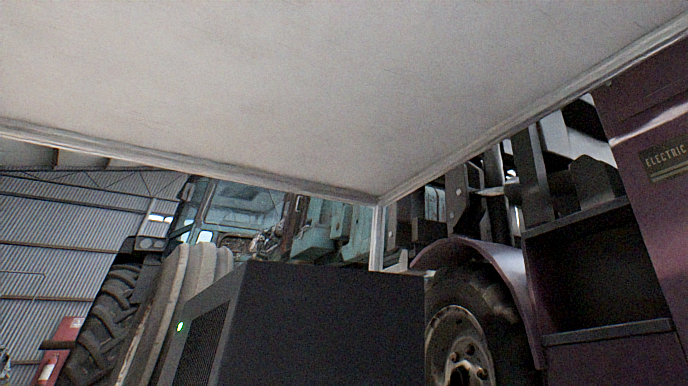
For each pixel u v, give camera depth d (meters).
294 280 0.505
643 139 0.869
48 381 8.539
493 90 0.843
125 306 4.679
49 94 0.762
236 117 0.865
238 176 1.038
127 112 0.825
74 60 0.691
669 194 0.783
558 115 1.326
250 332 0.447
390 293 0.574
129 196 11.265
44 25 0.624
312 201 3.009
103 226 10.558
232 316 0.446
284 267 0.506
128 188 11.341
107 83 0.747
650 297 0.861
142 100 0.796
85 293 9.685
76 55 0.682
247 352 0.436
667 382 0.671
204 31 0.656
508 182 1.305
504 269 1.010
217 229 5.393
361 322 0.528
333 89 0.806
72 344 4.772
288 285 0.497
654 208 0.795
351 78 0.780
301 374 0.456
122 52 0.683
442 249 1.270
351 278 0.551
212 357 0.446
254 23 0.648
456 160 1.030
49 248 9.710
